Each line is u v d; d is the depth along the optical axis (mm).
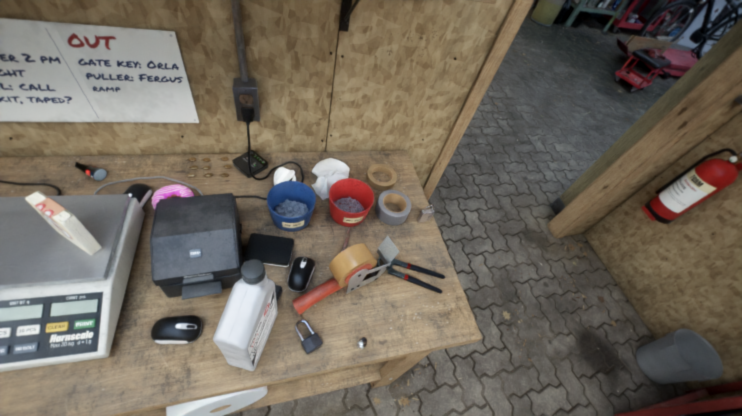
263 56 852
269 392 1260
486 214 2342
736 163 1508
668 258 1890
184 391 668
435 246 1005
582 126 3338
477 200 2410
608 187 1932
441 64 990
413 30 886
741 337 1612
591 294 2097
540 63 4059
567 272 2172
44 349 629
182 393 666
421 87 1042
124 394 647
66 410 616
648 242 1986
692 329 1802
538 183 2664
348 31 850
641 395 1759
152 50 774
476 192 2459
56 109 834
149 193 909
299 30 820
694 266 1775
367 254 765
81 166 909
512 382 1671
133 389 654
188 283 705
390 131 1164
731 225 1620
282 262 859
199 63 831
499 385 1651
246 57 845
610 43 4975
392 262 924
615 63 4527
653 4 5761
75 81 791
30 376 636
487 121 3065
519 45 4268
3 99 788
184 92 873
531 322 1896
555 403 1650
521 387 1665
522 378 1693
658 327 1964
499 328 1840
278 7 769
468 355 1717
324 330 793
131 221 787
